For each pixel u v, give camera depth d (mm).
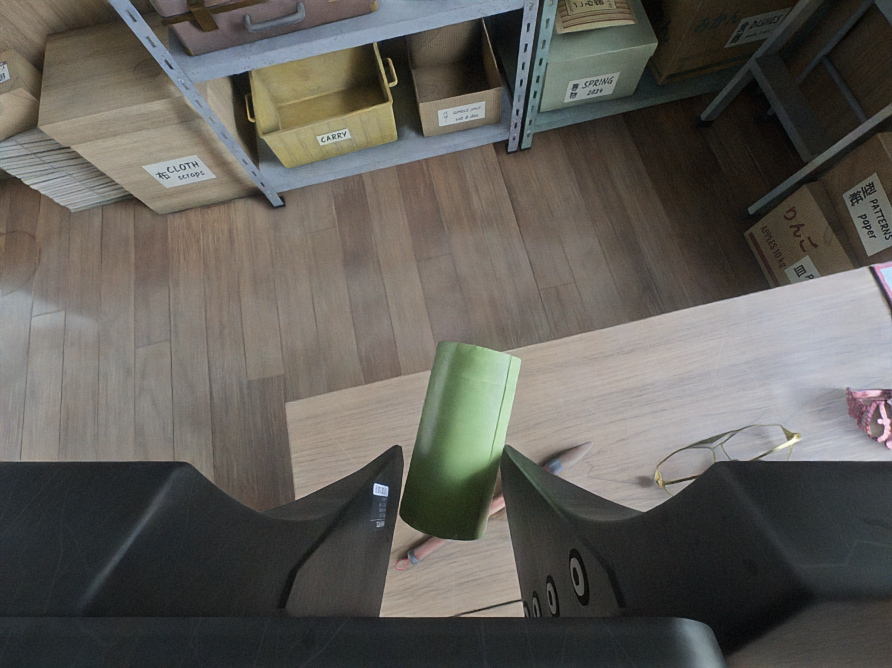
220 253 1332
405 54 1366
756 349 429
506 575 384
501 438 129
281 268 1304
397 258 1289
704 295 1195
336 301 1260
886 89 1045
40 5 1030
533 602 95
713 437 406
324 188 1378
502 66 1364
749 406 414
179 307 1287
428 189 1353
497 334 1200
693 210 1273
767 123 1345
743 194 1278
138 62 1042
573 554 66
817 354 424
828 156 997
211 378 1215
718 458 402
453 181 1355
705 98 1387
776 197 1140
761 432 406
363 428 431
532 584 98
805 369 420
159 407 1200
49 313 1308
